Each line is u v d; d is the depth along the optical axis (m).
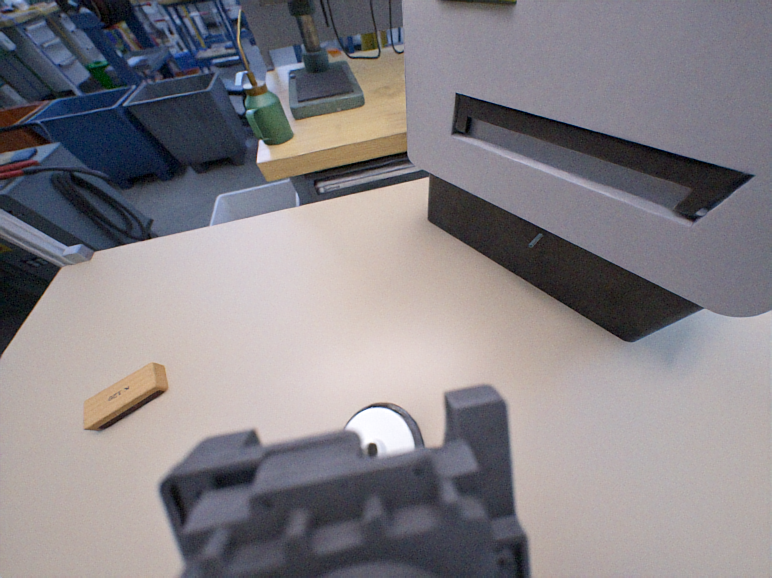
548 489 0.268
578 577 0.231
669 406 0.302
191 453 0.080
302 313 0.415
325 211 0.562
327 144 0.561
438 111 0.290
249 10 0.795
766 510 0.246
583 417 0.302
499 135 0.269
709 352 0.333
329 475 0.064
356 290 0.433
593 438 0.290
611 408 0.305
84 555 0.266
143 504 0.287
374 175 0.636
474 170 0.304
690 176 0.177
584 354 0.343
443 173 0.344
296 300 0.431
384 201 0.566
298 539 0.059
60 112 1.858
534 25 0.186
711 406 0.298
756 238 0.170
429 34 0.245
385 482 0.065
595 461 0.278
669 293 0.271
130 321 0.433
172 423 0.334
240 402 0.343
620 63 0.167
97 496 0.295
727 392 0.305
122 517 0.282
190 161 2.074
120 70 2.509
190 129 1.893
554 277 0.370
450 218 0.461
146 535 0.272
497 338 0.366
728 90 0.143
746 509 0.248
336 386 0.345
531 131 0.234
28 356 0.409
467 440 0.087
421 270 0.447
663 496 0.258
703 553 0.234
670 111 0.164
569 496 0.263
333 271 0.461
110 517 0.283
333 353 0.372
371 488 0.065
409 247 0.480
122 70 2.512
